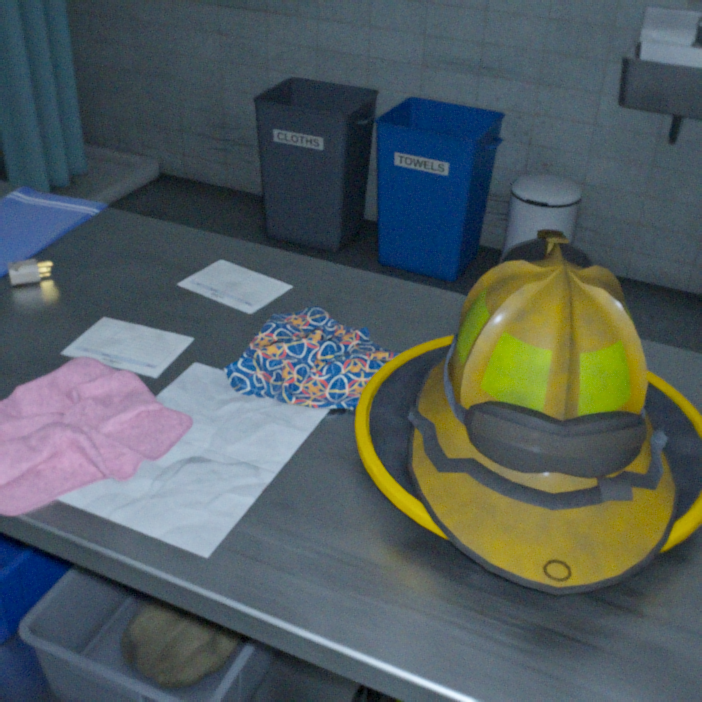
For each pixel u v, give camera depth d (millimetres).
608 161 3153
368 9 3258
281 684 1516
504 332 899
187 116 3837
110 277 1405
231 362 1214
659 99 2661
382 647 826
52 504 971
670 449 1009
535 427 851
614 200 3213
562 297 886
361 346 1249
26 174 3257
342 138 3156
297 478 1019
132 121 3980
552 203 3021
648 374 1130
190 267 1441
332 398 1146
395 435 1014
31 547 1533
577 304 889
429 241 3209
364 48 3338
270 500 987
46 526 944
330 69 3440
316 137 3186
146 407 1095
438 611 864
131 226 1562
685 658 827
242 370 1180
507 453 868
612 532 870
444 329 1305
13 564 1499
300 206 3376
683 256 3205
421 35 3221
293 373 1138
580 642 838
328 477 1023
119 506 970
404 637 836
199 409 1122
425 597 878
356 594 878
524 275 940
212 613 883
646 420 1023
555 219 3058
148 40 3733
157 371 1187
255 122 3705
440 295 1391
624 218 3229
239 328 1289
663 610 874
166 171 4036
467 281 3276
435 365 1106
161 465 1030
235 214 3702
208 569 899
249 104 3674
